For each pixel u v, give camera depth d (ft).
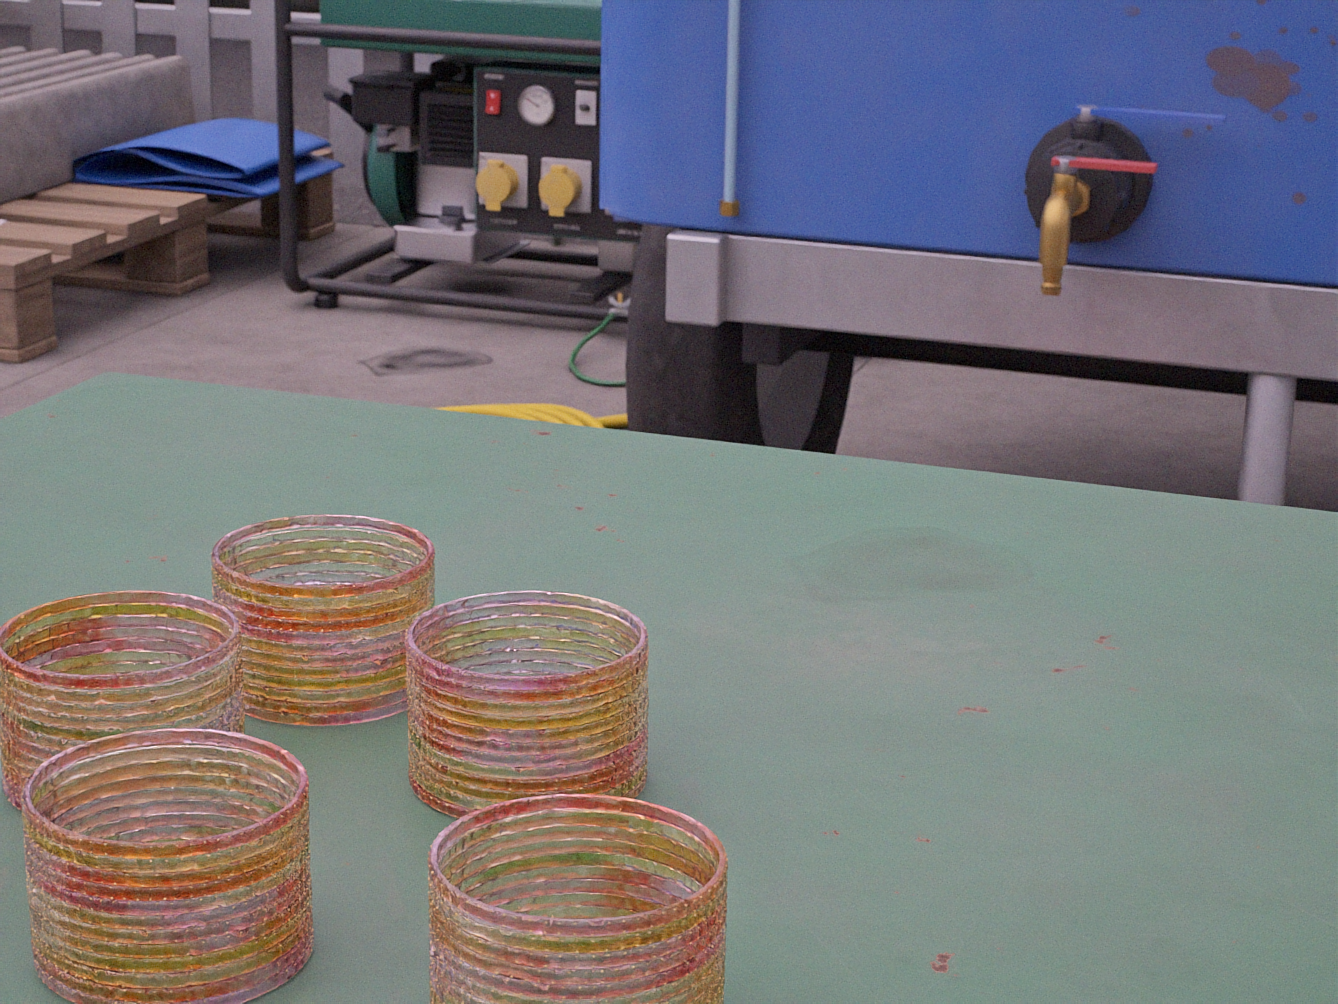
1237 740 2.327
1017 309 7.007
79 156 13.310
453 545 2.818
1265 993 1.868
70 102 13.202
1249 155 6.660
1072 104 6.776
